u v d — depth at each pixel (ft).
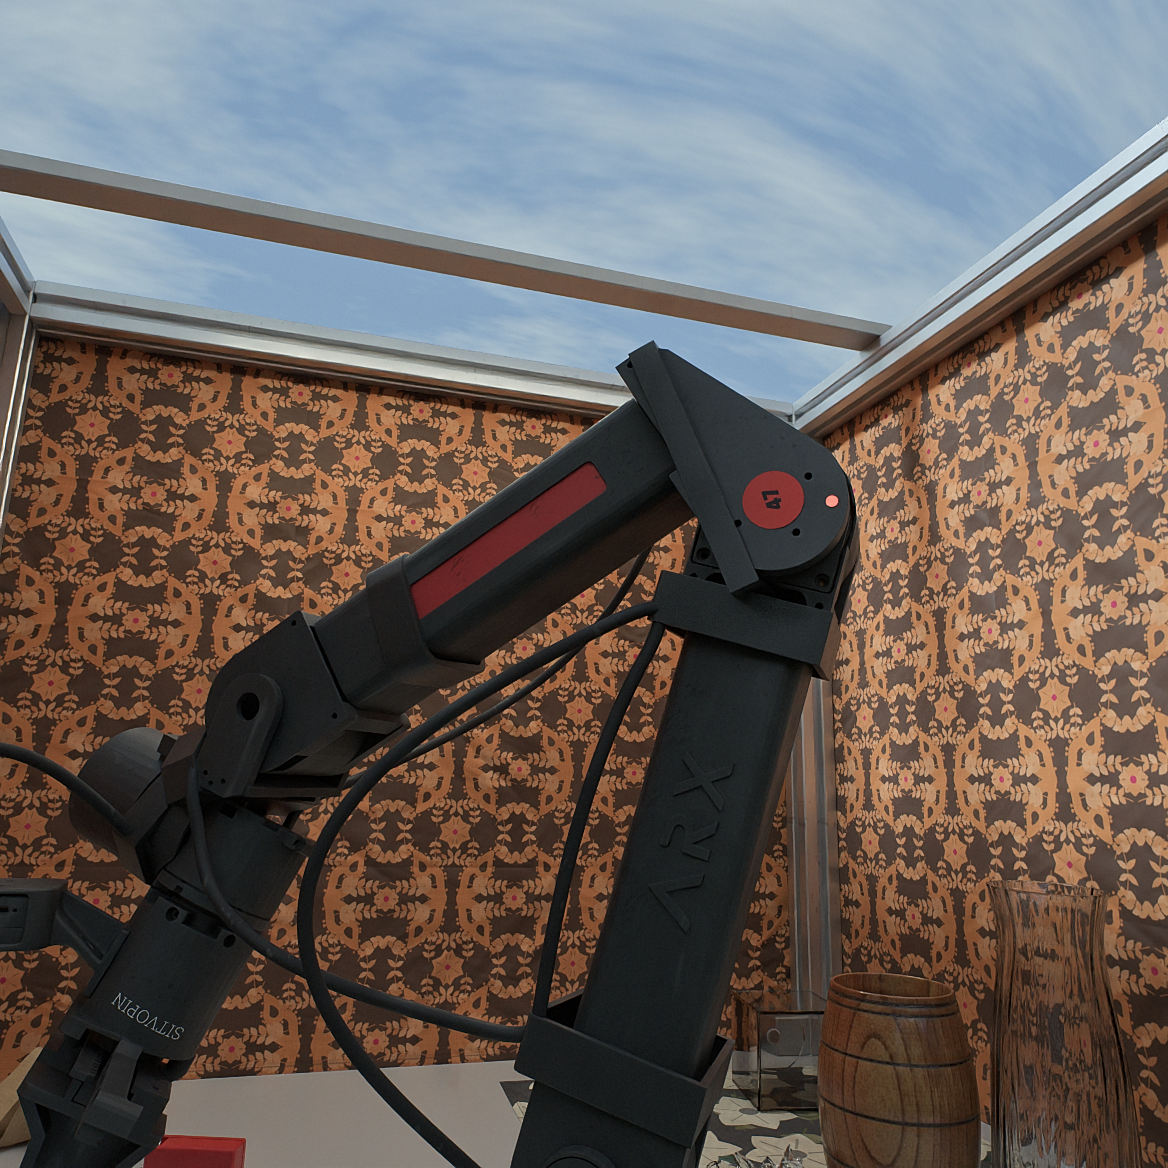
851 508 1.165
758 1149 2.130
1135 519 2.084
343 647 1.344
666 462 1.239
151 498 2.812
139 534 2.779
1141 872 1.988
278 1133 2.152
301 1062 2.607
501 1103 2.397
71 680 2.640
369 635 1.334
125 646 2.702
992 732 2.459
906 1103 1.713
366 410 3.076
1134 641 2.058
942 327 2.620
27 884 1.301
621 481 1.255
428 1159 2.028
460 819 2.882
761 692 1.126
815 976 2.984
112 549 2.748
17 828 2.523
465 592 1.297
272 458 2.948
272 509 2.914
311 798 1.576
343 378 3.049
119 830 1.345
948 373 2.774
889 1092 1.727
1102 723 2.121
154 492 2.818
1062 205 2.217
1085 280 2.290
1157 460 2.043
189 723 2.709
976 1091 1.778
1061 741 2.231
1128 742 2.049
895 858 2.808
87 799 1.300
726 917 1.086
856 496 3.198
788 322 2.859
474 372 3.087
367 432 3.061
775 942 3.104
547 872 2.927
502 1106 2.375
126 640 2.706
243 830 1.352
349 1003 2.676
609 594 3.196
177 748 1.386
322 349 2.941
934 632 2.727
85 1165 1.245
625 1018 1.093
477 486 3.136
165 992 1.270
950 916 2.550
